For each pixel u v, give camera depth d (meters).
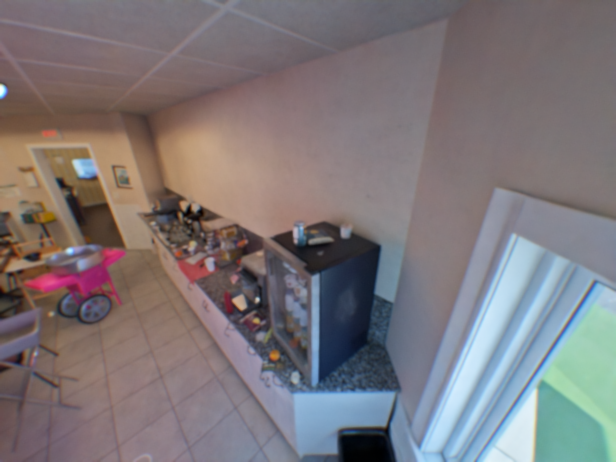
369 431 1.362
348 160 1.256
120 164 3.992
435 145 0.876
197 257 2.555
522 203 0.502
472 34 0.666
